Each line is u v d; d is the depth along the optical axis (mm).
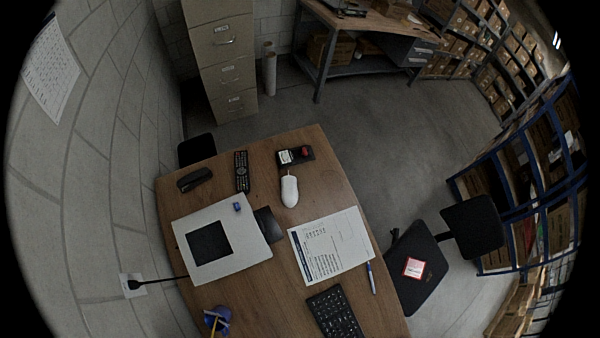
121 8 387
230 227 518
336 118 1817
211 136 1197
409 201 1572
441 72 2281
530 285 734
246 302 569
